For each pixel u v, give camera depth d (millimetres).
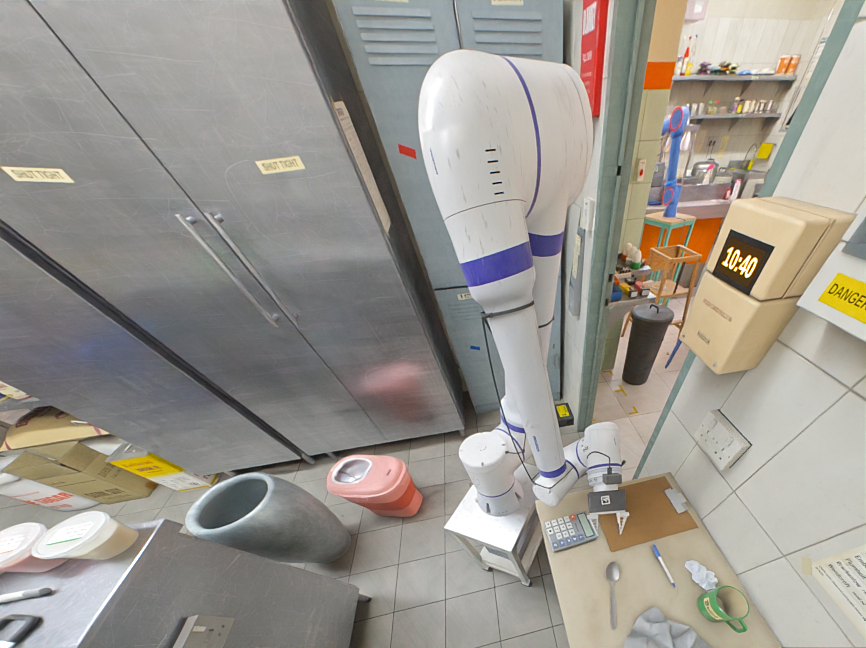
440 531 1605
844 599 461
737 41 3484
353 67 1066
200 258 955
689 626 575
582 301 1387
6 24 600
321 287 1098
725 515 702
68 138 723
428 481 1825
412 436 1862
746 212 401
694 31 3348
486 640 1270
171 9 627
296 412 1517
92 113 703
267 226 931
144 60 665
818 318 415
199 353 1184
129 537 609
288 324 1174
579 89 314
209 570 720
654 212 2824
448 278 1410
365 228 990
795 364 461
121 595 562
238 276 1015
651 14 716
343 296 1139
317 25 824
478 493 889
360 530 1615
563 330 1859
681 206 2847
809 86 371
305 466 1916
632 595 671
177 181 816
